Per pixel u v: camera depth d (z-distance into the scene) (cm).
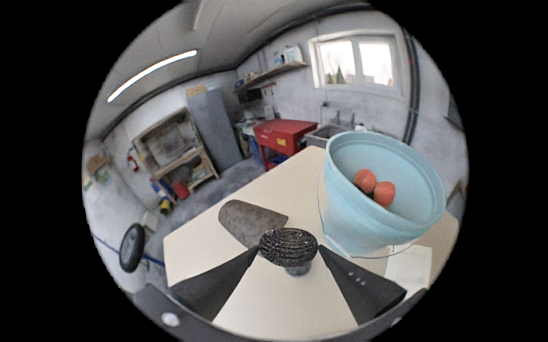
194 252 30.0
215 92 162.8
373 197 28.2
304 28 53.8
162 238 109.0
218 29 44.5
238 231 34.7
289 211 41.9
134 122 89.6
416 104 28.8
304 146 125.2
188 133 181.3
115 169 71.6
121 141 75.1
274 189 53.0
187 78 132.6
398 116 52.1
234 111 242.2
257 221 35.8
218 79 178.6
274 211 42.3
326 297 15.2
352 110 89.5
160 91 102.8
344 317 7.8
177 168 200.5
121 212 63.7
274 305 15.8
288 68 105.9
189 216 148.9
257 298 17.9
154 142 134.2
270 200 48.0
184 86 139.0
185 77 129.3
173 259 25.6
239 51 118.9
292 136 106.7
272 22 52.4
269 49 105.2
